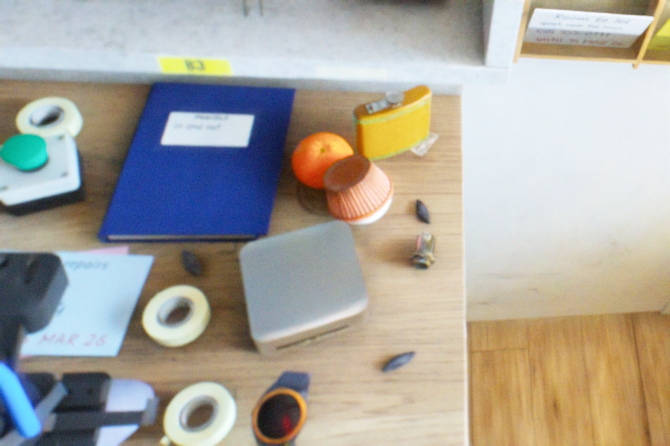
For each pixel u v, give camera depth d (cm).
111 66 42.6
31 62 41.4
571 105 106.3
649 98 107.9
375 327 75.7
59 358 66.7
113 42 42.1
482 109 103.7
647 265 158.2
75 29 42.0
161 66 43.1
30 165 71.2
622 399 165.8
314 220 81.5
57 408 45.8
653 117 112.1
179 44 43.2
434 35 48.7
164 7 44.6
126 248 74.2
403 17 49.1
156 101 84.0
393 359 73.3
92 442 46.4
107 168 79.3
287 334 68.6
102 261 72.6
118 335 68.8
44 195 72.9
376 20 48.3
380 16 48.6
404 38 47.9
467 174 117.1
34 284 44.1
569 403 162.3
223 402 66.1
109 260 72.9
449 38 48.9
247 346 71.4
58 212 75.0
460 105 97.0
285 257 73.3
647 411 165.5
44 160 72.5
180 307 72.2
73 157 75.1
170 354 69.3
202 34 44.0
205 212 77.0
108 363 67.5
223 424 65.0
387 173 87.7
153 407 46.9
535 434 156.3
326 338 73.2
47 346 66.7
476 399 157.9
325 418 69.1
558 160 117.9
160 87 85.2
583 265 152.9
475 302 160.0
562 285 159.9
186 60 43.1
